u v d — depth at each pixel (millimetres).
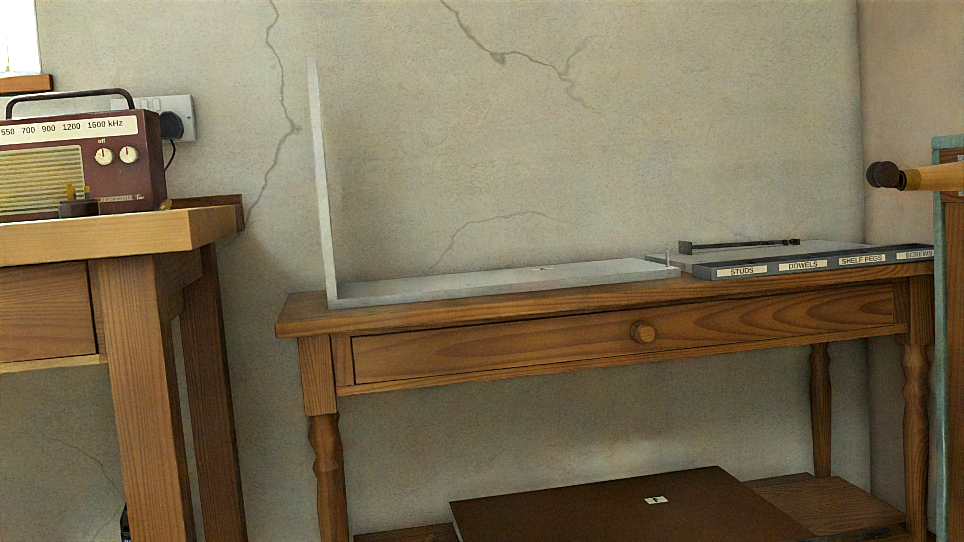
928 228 1733
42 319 1084
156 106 1637
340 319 1332
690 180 1869
